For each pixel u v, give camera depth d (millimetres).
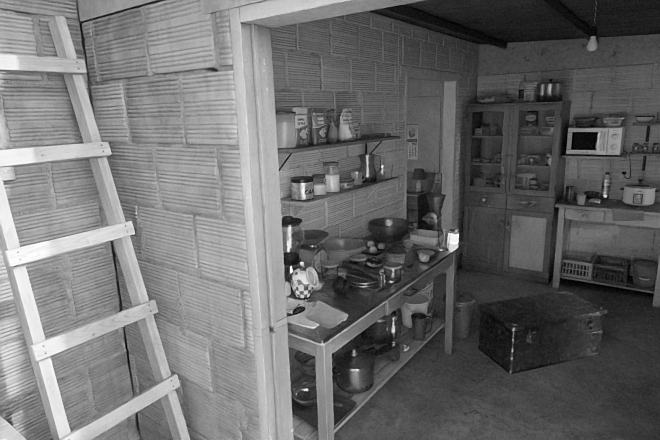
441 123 5406
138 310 1585
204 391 1661
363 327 2274
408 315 3245
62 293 1713
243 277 1403
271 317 1418
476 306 4184
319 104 2841
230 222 1392
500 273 4903
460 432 2566
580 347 3256
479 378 3070
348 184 2899
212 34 1281
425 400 2856
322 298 2336
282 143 2390
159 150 1534
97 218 1790
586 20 3497
